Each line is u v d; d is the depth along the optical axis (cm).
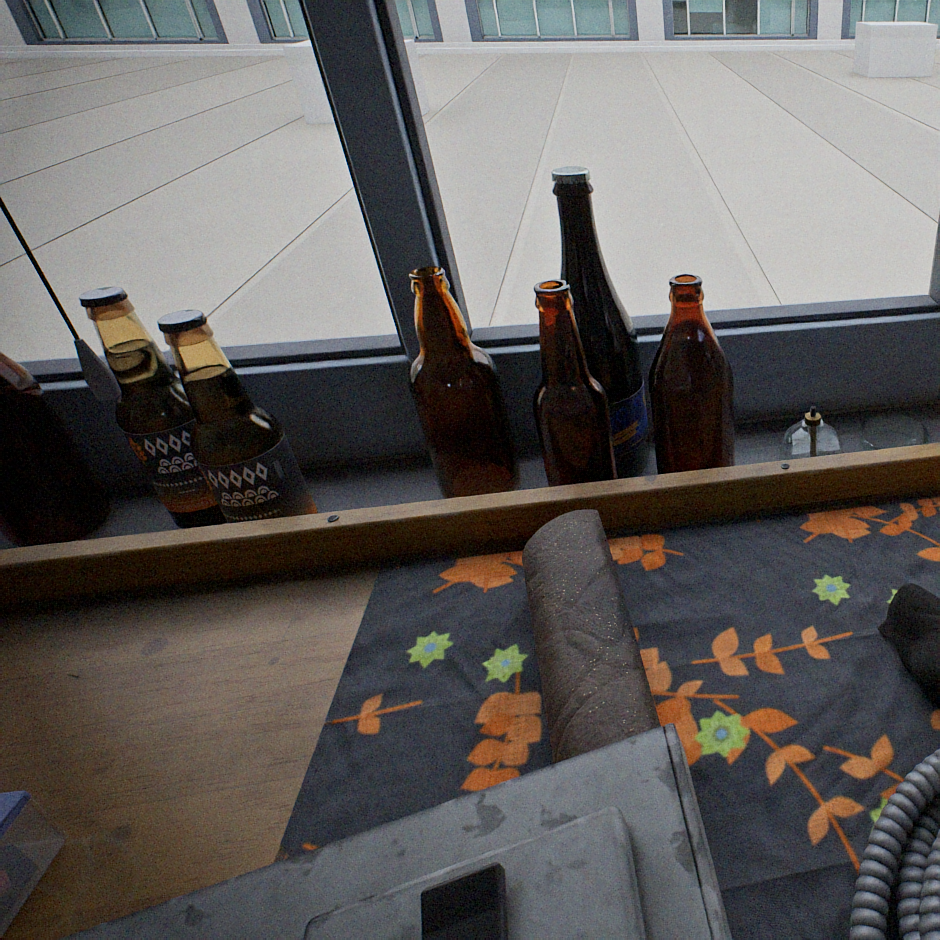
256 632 44.0
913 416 81.0
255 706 39.6
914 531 52.3
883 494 56.2
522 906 13.8
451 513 49.0
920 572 48.7
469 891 13.6
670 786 16.6
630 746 17.5
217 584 47.4
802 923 30.7
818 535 51.8
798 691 40.6
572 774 17.0
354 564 49.1
